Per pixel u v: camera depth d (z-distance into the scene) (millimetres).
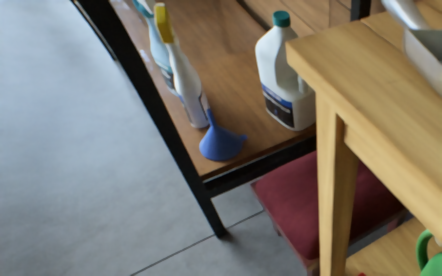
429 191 233
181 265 1005
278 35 822
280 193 828
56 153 1213
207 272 998
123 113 1352
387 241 800
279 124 1017
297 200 811
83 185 1145
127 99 1400
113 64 1518
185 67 863
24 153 1202
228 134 917
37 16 1629
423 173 232
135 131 1302
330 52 307
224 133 905
